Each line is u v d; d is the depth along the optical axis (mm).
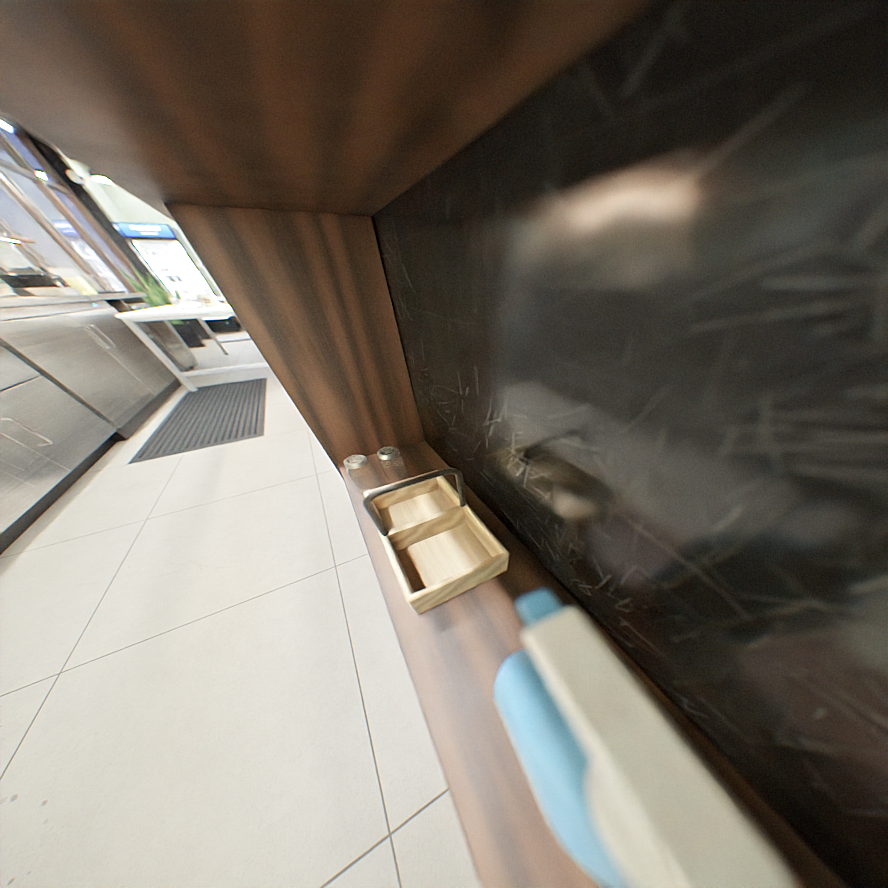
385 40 104
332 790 473
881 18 64
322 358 454
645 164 110
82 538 972
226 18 94
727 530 145
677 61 92
